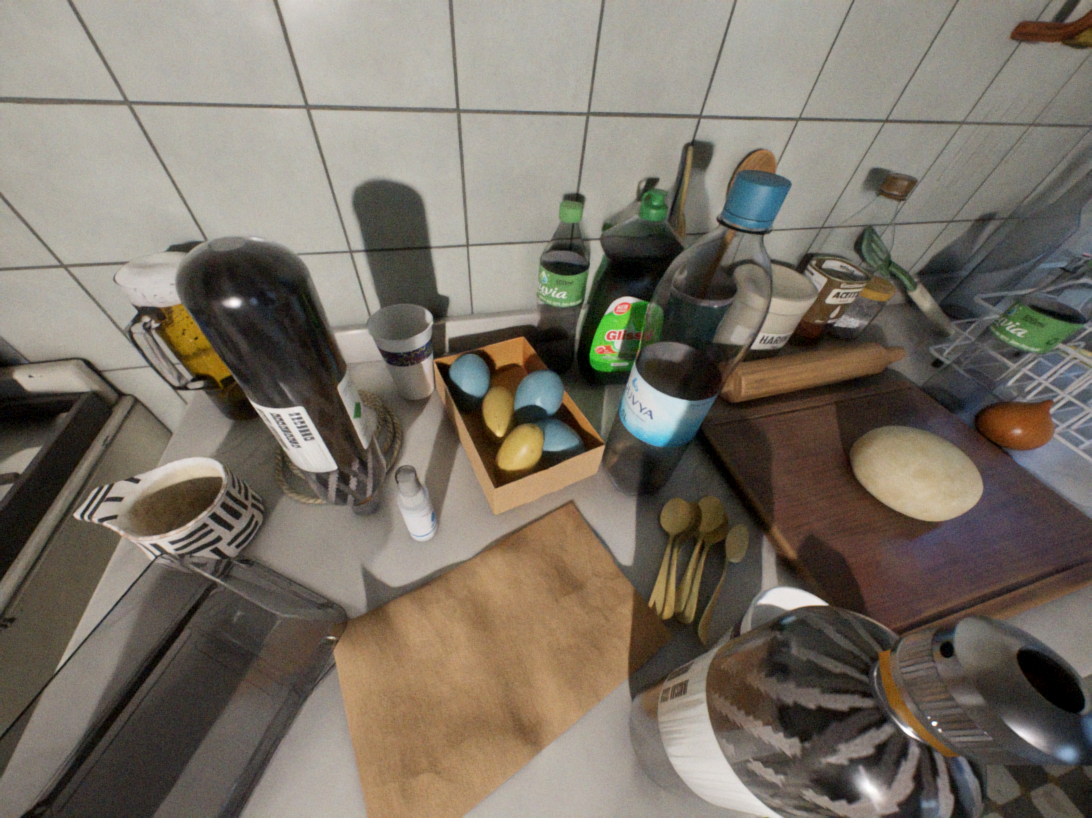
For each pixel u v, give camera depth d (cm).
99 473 48.7
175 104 35.6
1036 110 58.6
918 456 42.3
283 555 38.9
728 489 47.6
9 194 37.3
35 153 35.7
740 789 16.9
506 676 32.9
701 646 35.6
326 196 43.9
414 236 49.4
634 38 40.4
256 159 40.0
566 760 29.7
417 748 29.3
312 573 37.9
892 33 46.1
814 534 41.9
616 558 40.8
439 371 53.7
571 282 48.3
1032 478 49.2
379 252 49.8
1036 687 9.8
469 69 39.0
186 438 47.8
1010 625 10.2
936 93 52.8
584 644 34.7
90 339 48.8
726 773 17.3
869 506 44.8
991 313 82.3
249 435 48.7
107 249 42.4
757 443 50.4
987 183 66.7
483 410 49.0
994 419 53.6
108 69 33.1
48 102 33.7
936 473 41.1
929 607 37.4
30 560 39.8
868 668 12.9
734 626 30.1
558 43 39.2
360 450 32.9
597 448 43.3
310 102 37.8
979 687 9.3
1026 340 50.0
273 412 26.3
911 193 64.2
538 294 51.9
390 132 41.1
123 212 40.4
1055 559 41.7
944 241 74.6
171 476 36.8
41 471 42.8
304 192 43.1
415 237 49.6
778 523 42.6
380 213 46.5
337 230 46.7
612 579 39.0
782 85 47.3
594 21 38.7
